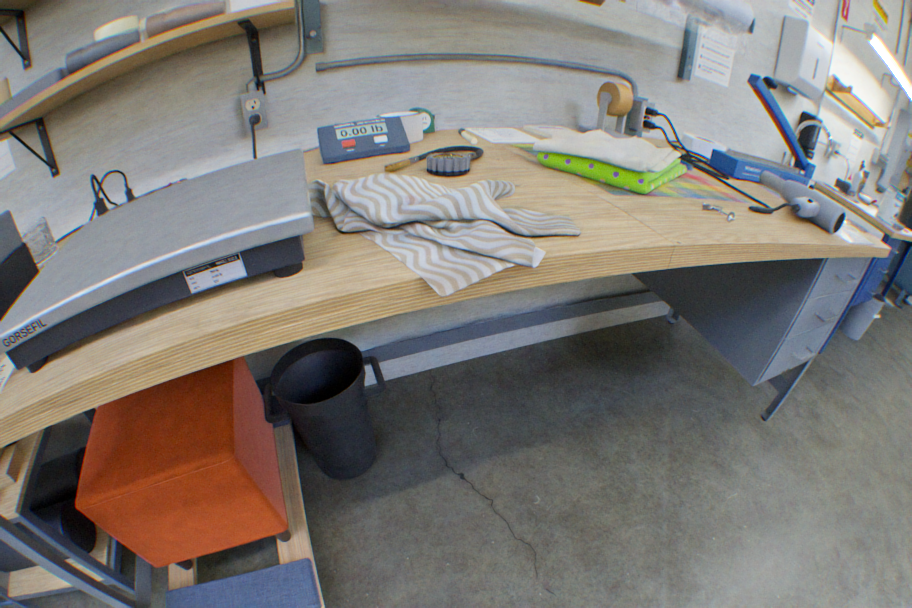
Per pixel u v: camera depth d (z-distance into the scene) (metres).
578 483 1.258
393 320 1.361
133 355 0.288
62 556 0.703
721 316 1.085
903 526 1.040
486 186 0.393
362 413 1.099
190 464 0.627
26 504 0.521
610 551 1.100
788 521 1.128
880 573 0.929
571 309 1.576
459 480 1.262
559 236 0.427
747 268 0.933
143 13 0.382
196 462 0.631
